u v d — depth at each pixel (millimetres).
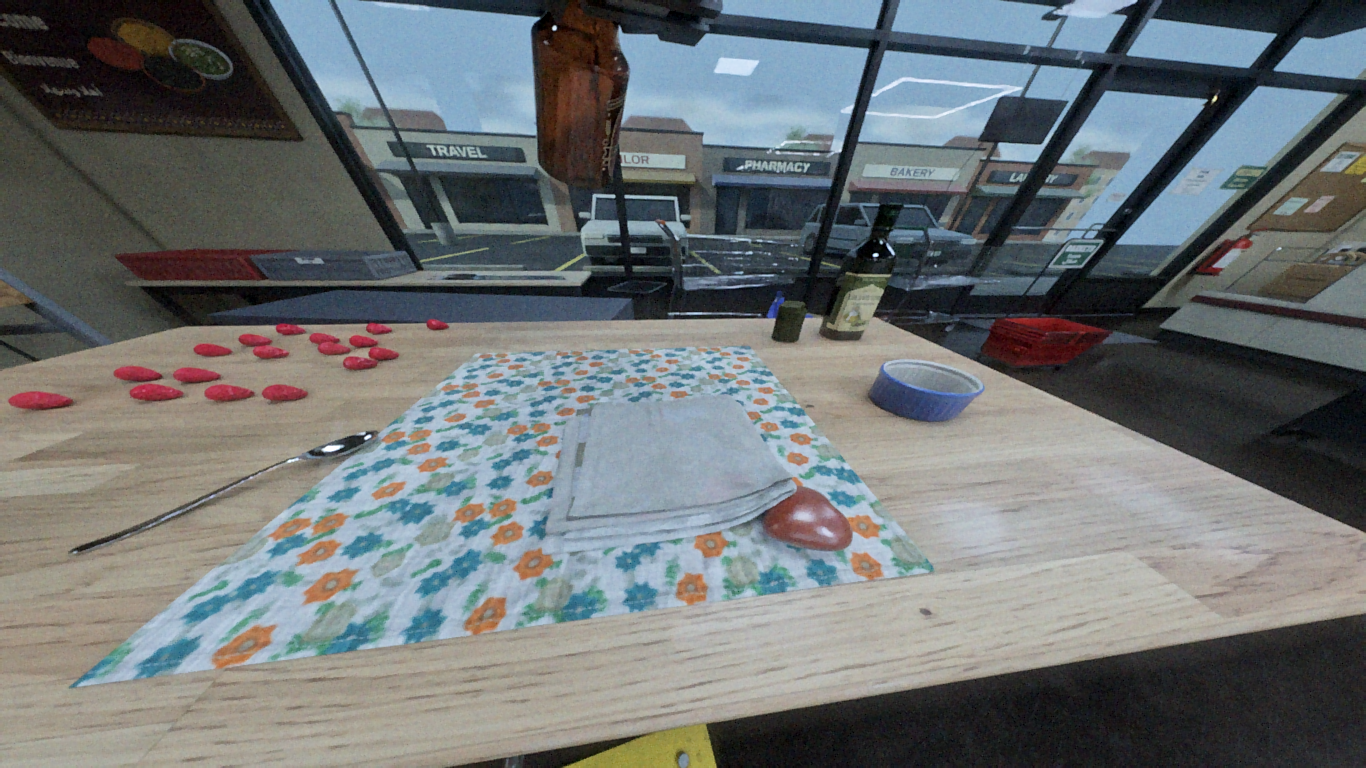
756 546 188
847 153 2128
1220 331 2434
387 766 112
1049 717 600
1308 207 2791
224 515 200
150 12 1440
